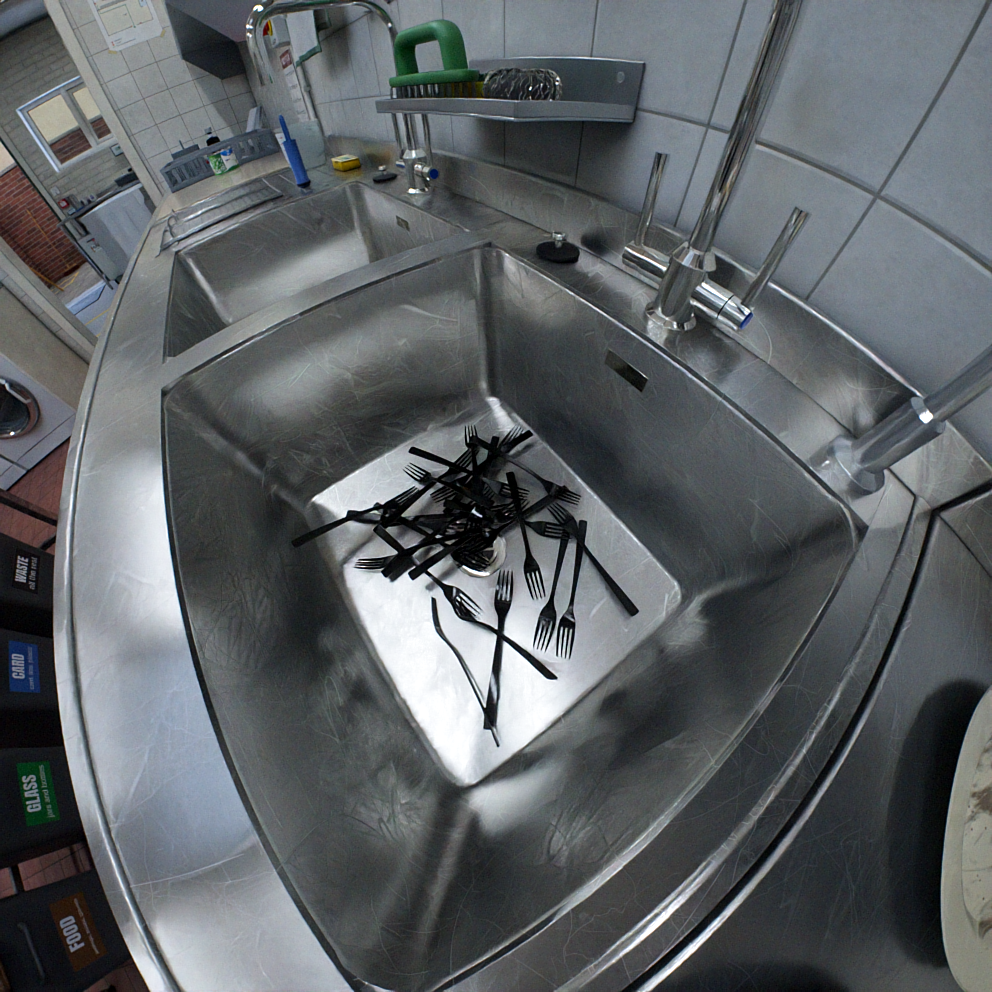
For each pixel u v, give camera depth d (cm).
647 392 30.5
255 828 10.7
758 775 12.0
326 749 19.5
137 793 10.4
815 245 18.3
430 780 29.6
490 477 52.1
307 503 49.1
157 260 42.9
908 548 17.0
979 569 15.9
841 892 8.3
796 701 13.5
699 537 35.4
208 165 103.7
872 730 12.0
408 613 42.0
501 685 38.0
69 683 12.1
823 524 21.1
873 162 11.9
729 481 27.8
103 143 165.7
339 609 39.3
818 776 11.8
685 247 21.9
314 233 59.2
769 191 18.4
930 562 16.4
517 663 39.3
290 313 29.0
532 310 37.7
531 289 35.5
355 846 14.8
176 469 21.6
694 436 28.6
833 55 9.3
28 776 38.3
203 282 51.2
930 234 11.7
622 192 28.2
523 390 51.4
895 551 17.3
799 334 22.1
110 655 13.6
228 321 60.0
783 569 24.6
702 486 31.0
